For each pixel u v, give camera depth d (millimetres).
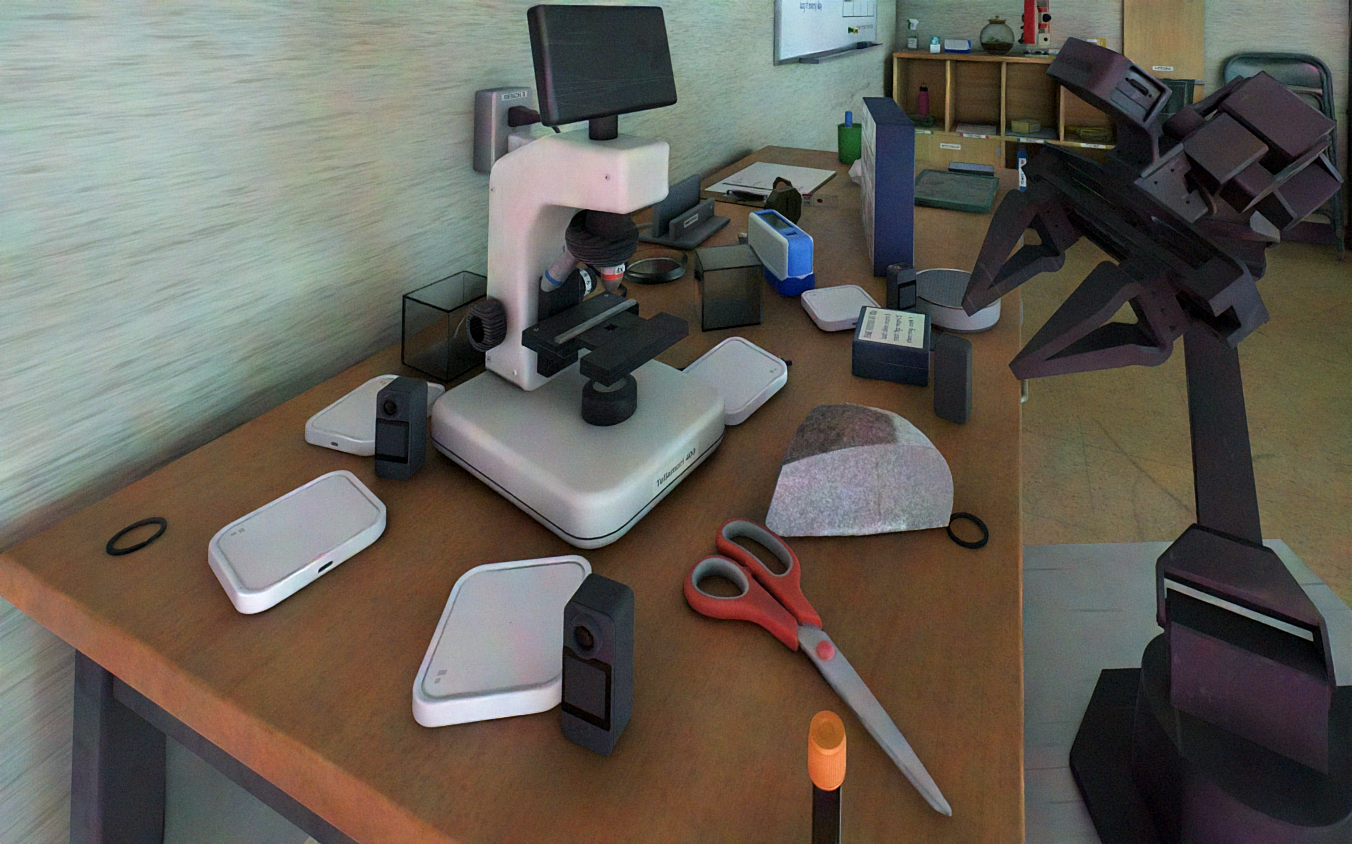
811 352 742
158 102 575
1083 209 377
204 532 478
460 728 352
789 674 383
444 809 316
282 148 673
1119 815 446
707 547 472
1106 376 2021
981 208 1260
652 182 544
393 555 461
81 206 529
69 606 422
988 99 3804
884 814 317
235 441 577
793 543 477
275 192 667
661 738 348
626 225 564
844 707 365
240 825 551
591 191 535
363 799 323
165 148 580
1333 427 1788
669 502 514
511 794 323
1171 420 1807
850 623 415
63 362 519
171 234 585
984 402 652
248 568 433
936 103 3912
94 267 536
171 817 506
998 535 487
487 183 934
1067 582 638
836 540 480
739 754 342
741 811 317
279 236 671
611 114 548
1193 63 3441
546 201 569
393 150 793
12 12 491
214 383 618
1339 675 552
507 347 593
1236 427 530
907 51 3742
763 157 1706
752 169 1561
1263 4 3349
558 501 467
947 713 363
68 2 520
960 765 338
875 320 743
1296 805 395
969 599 434
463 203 894
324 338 716
